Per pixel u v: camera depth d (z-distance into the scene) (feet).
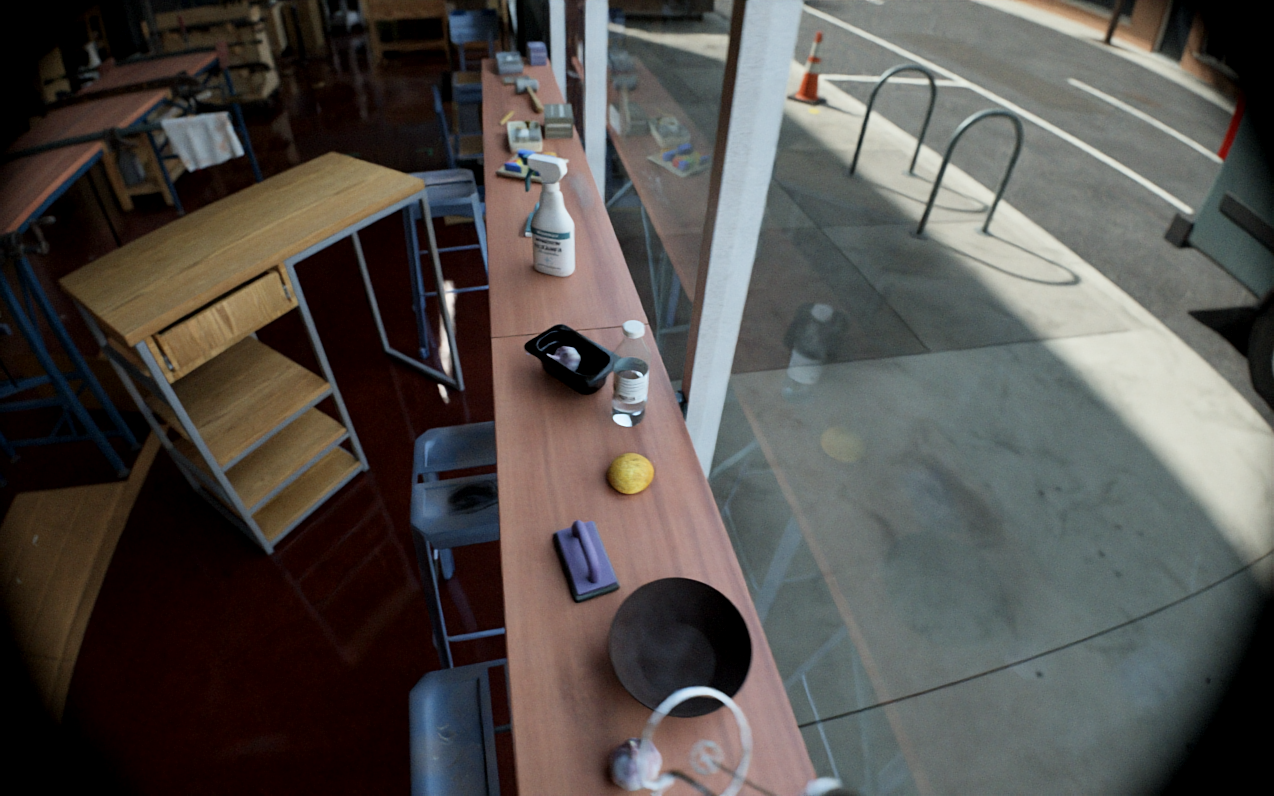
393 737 5.173
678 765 2.142
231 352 6.739
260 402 6.151
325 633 5.868
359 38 25.927
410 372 8.921
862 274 11.640
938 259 12.281
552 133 6.805
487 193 5.688
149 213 12.651
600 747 2.181
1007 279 11.844
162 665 5.421
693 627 2.557
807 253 12.160
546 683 2.356
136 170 12.592
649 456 3.285
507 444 3.307
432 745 3.026
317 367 8.916
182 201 13.103
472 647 5.876
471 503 4.213
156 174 12.468
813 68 19.601
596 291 4.494
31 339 5.595
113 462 6.959
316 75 21.148
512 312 4.246
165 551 6.400
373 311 8.661
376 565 6.500
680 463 3.257
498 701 5.493
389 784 4.868
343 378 8.758
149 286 4.835
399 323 9.817
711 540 2.899
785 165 15.697
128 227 12.152
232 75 17.588
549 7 9.745
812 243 12.493
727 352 3.535
